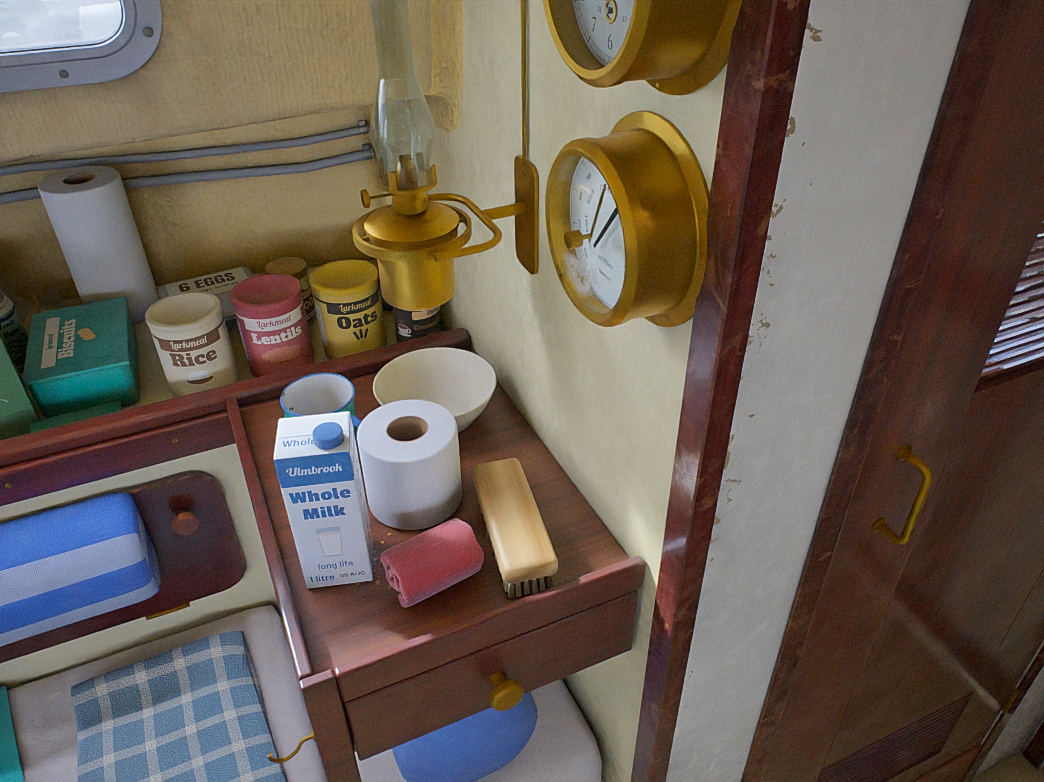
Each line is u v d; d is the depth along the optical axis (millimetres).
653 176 545
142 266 1269
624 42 470
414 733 780
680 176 550
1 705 1093
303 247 1430
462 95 920
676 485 681
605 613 804
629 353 708
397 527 853
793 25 449
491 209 810
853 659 981
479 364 1018
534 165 786
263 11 834
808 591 822
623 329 707
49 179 1190
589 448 845
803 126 491
